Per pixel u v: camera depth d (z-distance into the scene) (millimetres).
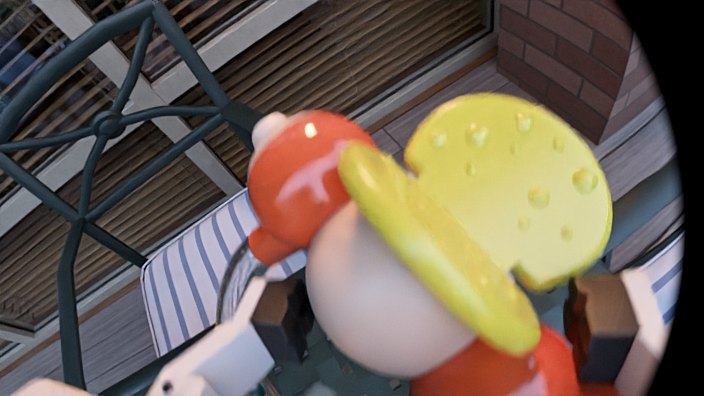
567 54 903
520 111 83
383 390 326
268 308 91
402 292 72
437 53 1425
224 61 985
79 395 77
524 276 77
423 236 53
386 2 1207
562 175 77
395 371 81
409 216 55
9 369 1656
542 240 76
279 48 1185
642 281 59
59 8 730
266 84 1263
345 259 80
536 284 75
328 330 88
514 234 78
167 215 1554
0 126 630
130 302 1505
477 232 81
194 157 1191
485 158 84
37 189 723
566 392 63
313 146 90
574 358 67
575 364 66
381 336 75
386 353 77
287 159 91
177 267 841
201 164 1224
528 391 63
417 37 1362
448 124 89
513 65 1157
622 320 55
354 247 79
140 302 1481
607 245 355
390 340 75
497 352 70
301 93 1359
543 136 80
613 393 61
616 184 922
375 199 58
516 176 81
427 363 76
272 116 114
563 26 855
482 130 85
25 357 1642
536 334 55
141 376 443
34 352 1629
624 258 836
